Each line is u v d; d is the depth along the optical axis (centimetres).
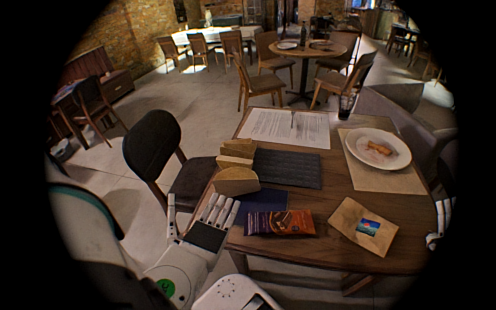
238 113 253.8
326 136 82.0
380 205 54.3
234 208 43.2
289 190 61.3
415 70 376.1
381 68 377.7
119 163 190.8
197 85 346.4
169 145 101.3
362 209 53.3
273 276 104.9
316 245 47.3
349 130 84.4
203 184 102.0
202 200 60.5
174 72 428.2
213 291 70.1
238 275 74.8
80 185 12.7
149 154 86.3
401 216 50.6
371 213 52.2
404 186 58.5
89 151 212.1
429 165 92.5
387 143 74.7
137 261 113.8
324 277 101.8
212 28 409.2
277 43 231.4
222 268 110.0
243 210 56.5
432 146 83.2
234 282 72.5
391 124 86.4
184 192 99.0
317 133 84.1
